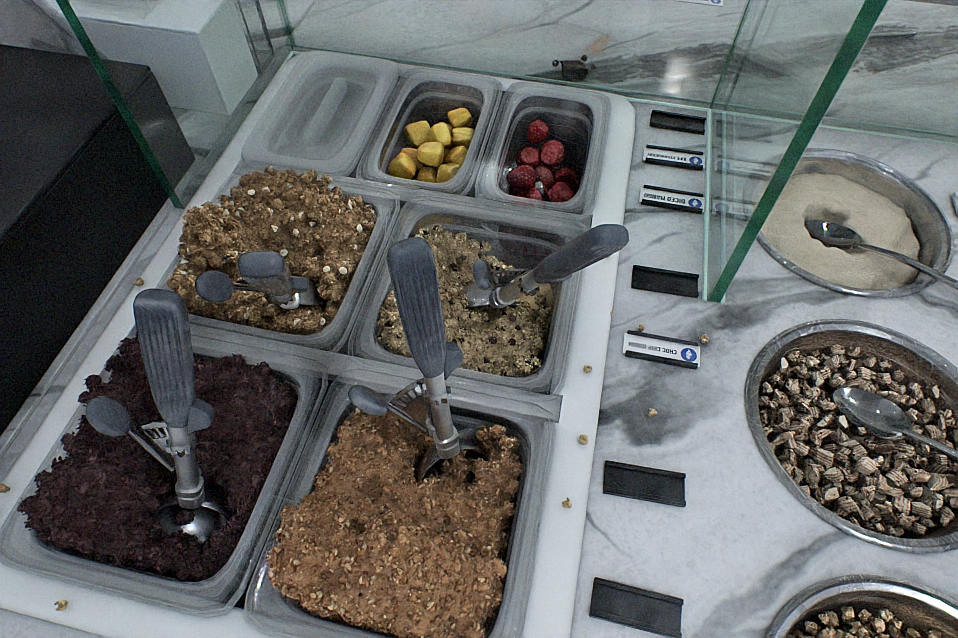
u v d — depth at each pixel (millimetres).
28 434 430
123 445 401
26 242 419
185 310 307
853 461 458
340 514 363
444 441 395
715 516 399
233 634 352
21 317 426
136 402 404
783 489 409
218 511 399
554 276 399
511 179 613
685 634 361
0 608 368
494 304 479
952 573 380
